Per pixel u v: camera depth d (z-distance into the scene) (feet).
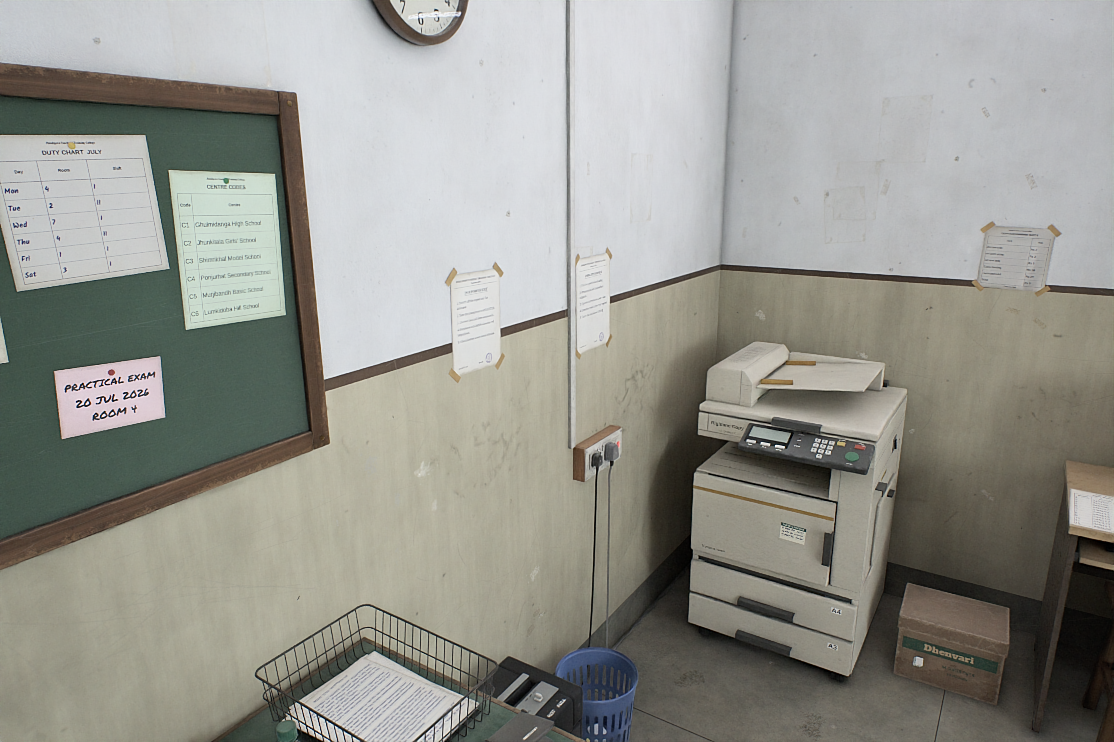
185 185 3.762
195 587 4.182
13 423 3.259
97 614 3.736
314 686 4.830
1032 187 8.312
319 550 4.922
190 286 3.858
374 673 4.877
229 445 4.184
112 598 3.789
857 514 7.823
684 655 8.995
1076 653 8.979
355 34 4.597
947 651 8.256
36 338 3.290
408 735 4.338
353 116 4.671
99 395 3.547
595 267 7.510
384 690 4.717
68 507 3.501
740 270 10.385
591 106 7.039
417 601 5.855
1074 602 9.019
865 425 7.793
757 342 9.739
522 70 6.066
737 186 10.142
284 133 4.165
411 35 4.830
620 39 7.324
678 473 10.252
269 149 4.143
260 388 4.306
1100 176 7.959
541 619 7.569
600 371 7.915
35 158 3.190
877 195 9.204
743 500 8.426
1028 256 8.474
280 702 4.347
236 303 4.096
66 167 3.295
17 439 3.281
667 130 8.493
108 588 3.765
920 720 7.905
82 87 3.274
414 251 5.295
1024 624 9.387
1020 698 8.223
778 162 9.771
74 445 3.486
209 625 4.292
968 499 9.418
